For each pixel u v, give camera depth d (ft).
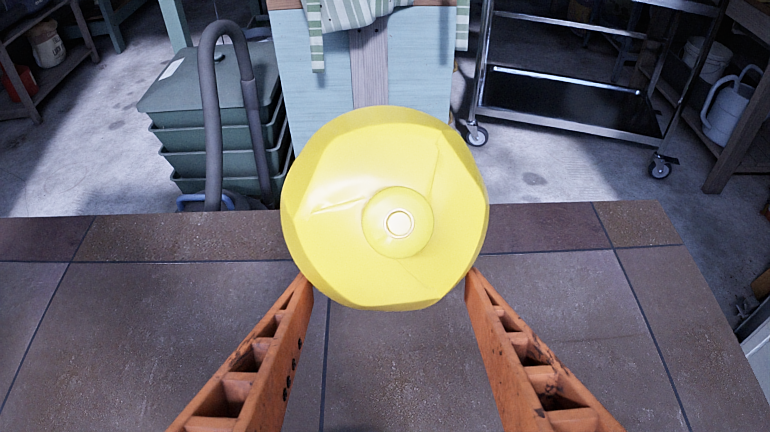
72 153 6.379
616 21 8.389
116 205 5.499
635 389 1.453
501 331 0.375
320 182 0.400
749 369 1.468
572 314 1.692
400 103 3.684
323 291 0.468
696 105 6.074
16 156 6.378
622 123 5.711
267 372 0.320
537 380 0.316
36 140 6.698
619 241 1.968
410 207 0.358
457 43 2.892
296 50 3.308
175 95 3.730
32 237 1.976
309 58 3.362
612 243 1.960
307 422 1.396
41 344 1.549
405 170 0.398
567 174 5.931
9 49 7.527
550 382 0.317
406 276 0.411
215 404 0.299
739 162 5.223
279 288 1.790
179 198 3.440
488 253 1.924
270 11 3.073
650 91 6.285
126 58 8.907
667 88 6.617
